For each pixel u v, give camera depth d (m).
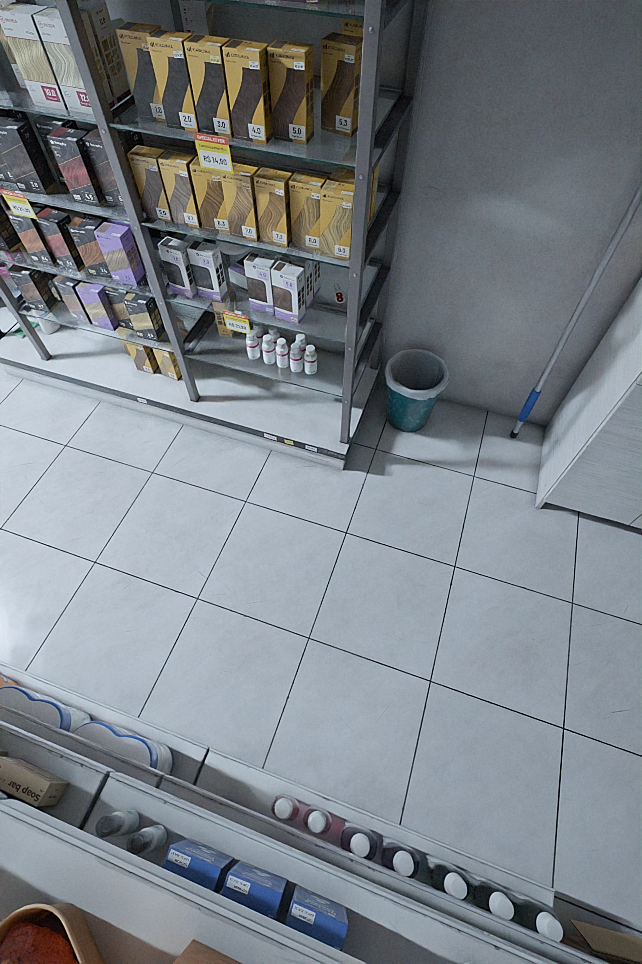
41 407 2.094
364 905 0.642
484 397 2.039
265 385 1.994
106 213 1.495
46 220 1.473
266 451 1.975
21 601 1.635
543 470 1.875
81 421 2.053
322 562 1.716
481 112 1.254
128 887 0.442
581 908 1.220
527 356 1.806
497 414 2.087
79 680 1.502
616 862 1.269
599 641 1.574
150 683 1.498
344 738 1.420
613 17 1.043
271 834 0.917
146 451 1.971
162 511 1.823
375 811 1.326
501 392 1.987
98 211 1.501
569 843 1.290
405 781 1.363
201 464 1.939
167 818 0.691
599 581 1.684
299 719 1.446
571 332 1.669
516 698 1.481
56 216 1.485
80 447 1.980
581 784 1.362
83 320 1.813
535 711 1.462
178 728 1.432
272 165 1.511
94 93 1.075
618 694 1.488
